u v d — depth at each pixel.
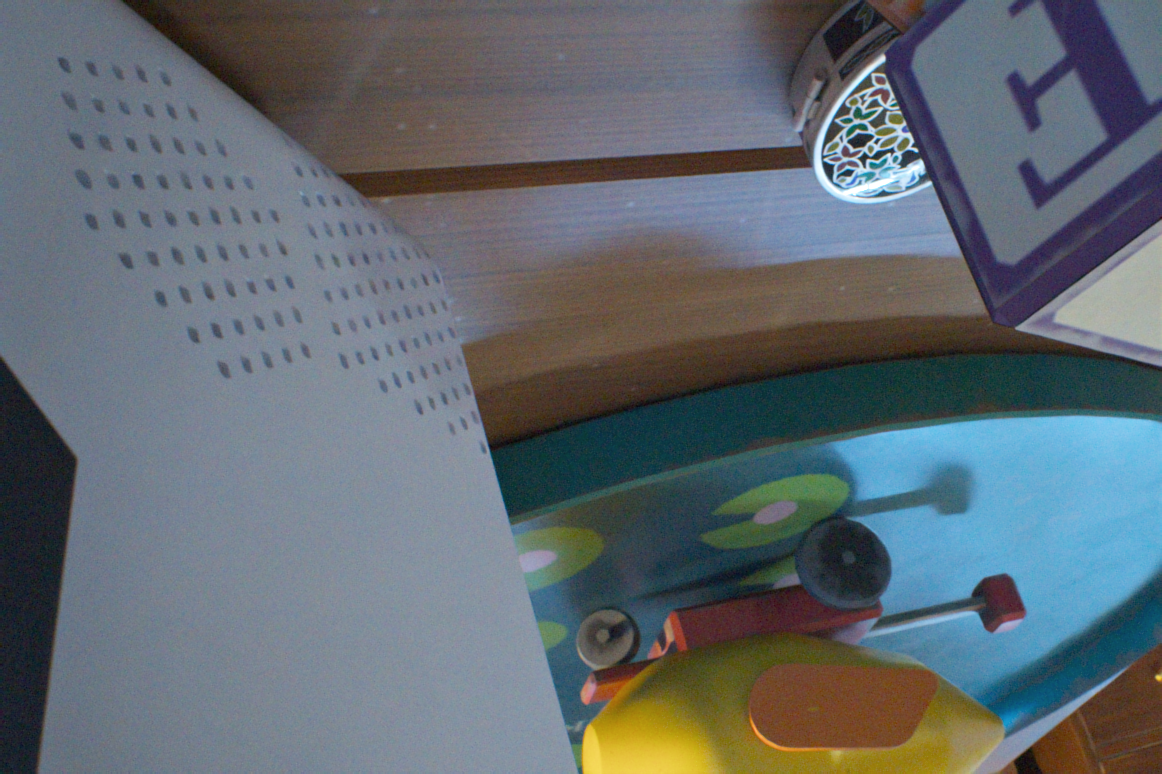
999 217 0.175
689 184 0.277
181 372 0.149
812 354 0.351
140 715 0.122
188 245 0.161
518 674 0.194
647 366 0.330
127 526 0.131
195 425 0.148
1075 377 0.388
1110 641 0.660
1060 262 0.170
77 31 0.158
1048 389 0.379
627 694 0.415
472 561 0.195
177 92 0.173
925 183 0.277
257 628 0.143
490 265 0.278
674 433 0.337
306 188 0.196
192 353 0.153
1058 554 0.537
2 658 0.064
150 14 0.202
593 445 0.335
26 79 0.145
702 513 0.399
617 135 0.257
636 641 0.431
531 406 0.329
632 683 0.418
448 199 0.257
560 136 0.252
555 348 0.311
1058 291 0.172
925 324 0.357
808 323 0.338
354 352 0.188
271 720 0.139
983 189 0.177
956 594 0.538
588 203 0.272
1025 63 0.175
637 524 0.392
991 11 0.178
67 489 0.070
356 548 0.168
